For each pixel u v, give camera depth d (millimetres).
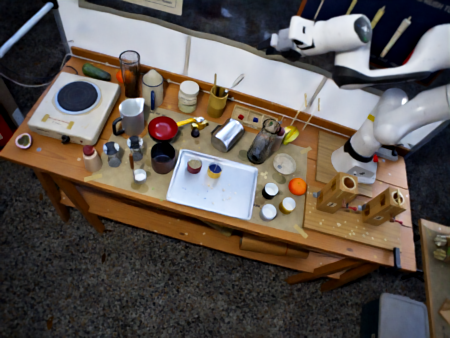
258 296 1730
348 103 1348
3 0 2552
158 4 1093
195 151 1177
